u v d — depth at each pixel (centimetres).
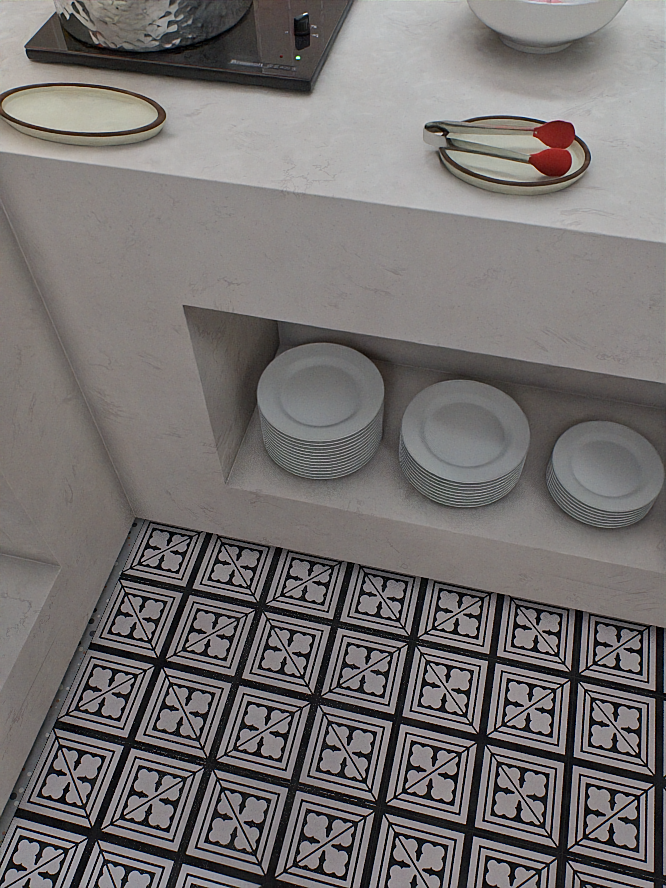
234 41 104.1
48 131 93.7
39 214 101.3
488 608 155.7
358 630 153.5
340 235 92.3
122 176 93.1
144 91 101.5
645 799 134.8
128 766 139.5
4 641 128.1
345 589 158.6
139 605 157.4
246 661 150.3
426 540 143.2
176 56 102.2
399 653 150.7
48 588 133.5
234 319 132.2
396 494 143.2
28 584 134.0
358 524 144.4
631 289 88.5
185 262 101.9
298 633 153.4
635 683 146.5
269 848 131.4
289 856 130.7
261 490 144.2
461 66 103.6
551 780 136.9
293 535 153.8
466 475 133.8
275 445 140.4
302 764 139.2
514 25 98.1
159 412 130.9
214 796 136.3
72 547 138.4
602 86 100.3
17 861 131.0
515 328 97.3
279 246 95.9
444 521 139.7
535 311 94.4
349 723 143.2
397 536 144.5
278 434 137.1
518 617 154.5
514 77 101.9
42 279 111.2
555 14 94.9
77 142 94.3
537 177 88.4
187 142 94.8
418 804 135.0
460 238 88.6
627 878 127.9
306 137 94.9
